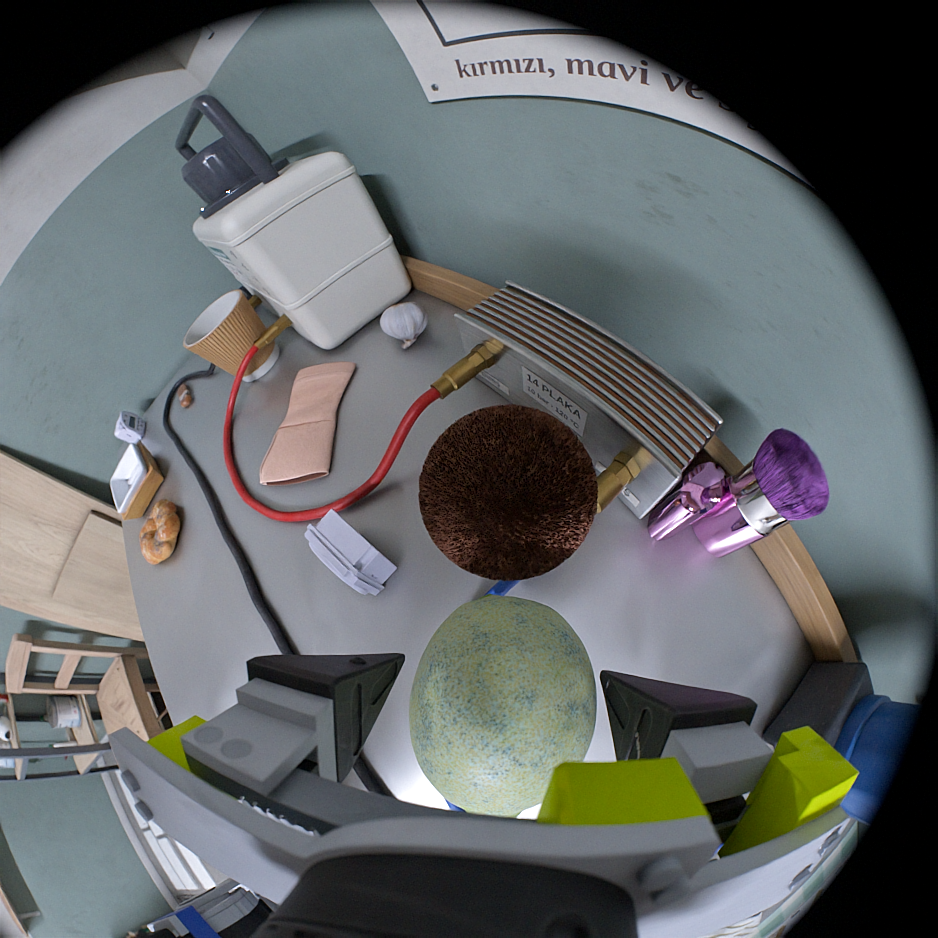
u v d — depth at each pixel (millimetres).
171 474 446
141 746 51
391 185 243
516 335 203
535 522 137
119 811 1412
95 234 237
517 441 141
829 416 68
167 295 427
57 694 979
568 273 206
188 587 368
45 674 855
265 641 307
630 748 63
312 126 179
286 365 401
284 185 171
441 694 104
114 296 357
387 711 250
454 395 295
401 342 336
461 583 254
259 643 309
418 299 348
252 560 336
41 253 187
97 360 425
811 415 83
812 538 123
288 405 375
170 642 363
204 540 375
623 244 134
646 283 148
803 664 118
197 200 304
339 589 290
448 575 259
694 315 132
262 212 184
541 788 83
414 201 251
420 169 194
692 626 178
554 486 134
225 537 346
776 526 106
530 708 89
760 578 157
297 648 292
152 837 1281
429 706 107
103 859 991
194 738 54
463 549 159
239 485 359
